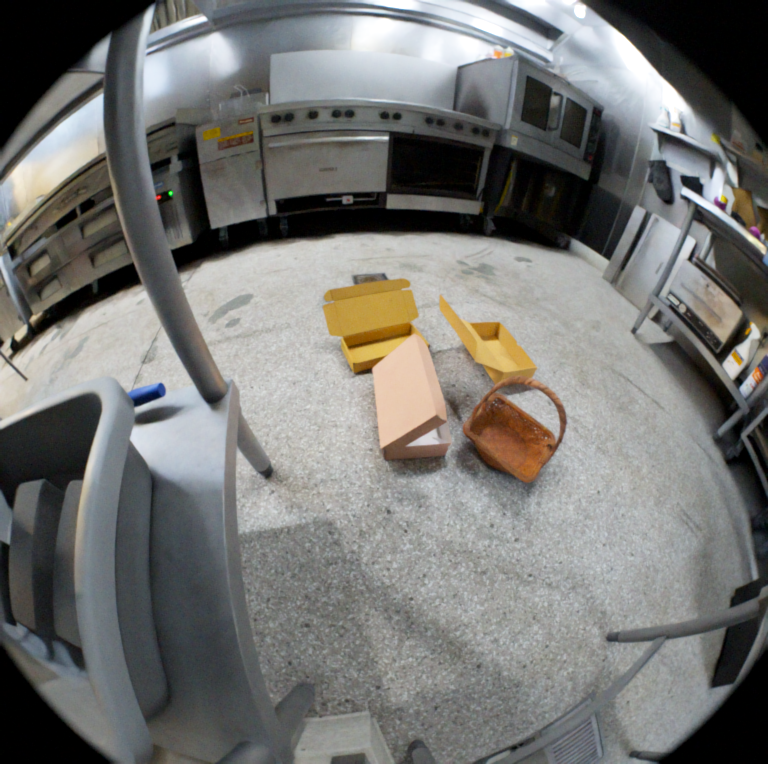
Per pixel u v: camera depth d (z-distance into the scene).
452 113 1.035
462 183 1.542
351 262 1.256
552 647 0.321
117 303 1.074
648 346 1.051
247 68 0.834
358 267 1.218
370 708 0.263
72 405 0.176
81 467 0.226
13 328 0.689
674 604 0.295
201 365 0.289
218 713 0.100
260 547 0.450
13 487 0.148
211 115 0.939
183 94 0.785
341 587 0.419
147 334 0.864
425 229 1.742
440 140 1.232
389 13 0.580
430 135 1.178
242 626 0.183
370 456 0.600
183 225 1.095
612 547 0.447
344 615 0.384
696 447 0.627
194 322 0.260
